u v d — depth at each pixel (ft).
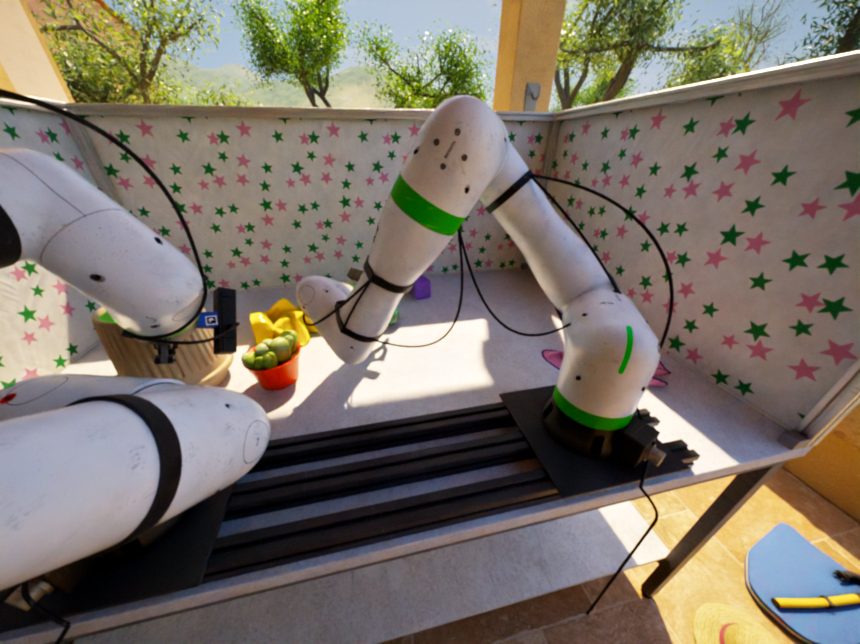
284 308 3.318
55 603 1.223
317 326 2.170
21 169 0.970
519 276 4.846
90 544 0.677
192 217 3.829
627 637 3.133
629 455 1.682
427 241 1.520
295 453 1.871
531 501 1.669
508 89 4.402
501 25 4.391
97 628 1.327
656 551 3.154
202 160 3.564
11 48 3.278
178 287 1.161
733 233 2.335
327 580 2.956
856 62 1.646
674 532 3.994
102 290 1.076
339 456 1.968
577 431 1.777
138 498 0.739
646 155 2.951
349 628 2.656
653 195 2.927
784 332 2.112
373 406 2.375
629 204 3.196
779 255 2.092
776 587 3.392
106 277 1.063
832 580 3.444
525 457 1.933
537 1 3.898
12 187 0.933
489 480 1.692
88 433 0.692
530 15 3.954
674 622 3.230
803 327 2.016
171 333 1.375
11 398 1.079
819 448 4.365
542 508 1.687
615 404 1.599
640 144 2.999
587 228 3.822
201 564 1.337
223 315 1.799
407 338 3.244
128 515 0.728
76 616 1.303
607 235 3.526
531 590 2.879
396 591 2.879
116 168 3.438
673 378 2.646
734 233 2.329
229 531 1.593
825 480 4.342
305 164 3.798
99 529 0.676
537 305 3.924
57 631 1.275
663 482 1.817
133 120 3.269
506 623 3.232
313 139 3.687
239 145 3.566
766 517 4.150
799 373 2.060
